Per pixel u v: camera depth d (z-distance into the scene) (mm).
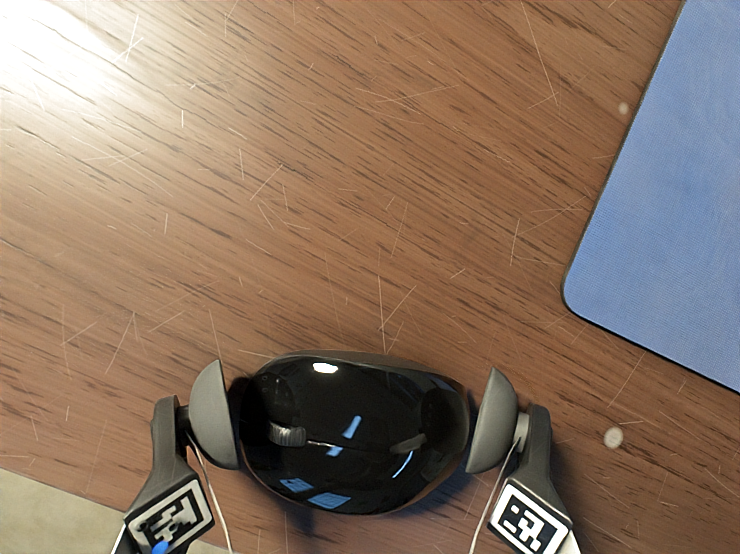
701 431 207
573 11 182
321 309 168
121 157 152
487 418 128
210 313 161
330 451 141
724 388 209
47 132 147
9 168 145
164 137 154
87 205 150
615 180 186
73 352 152
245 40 157
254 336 164
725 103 194
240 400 164
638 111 186
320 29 162
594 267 186
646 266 191
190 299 159
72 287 151
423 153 173
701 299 198
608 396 196
